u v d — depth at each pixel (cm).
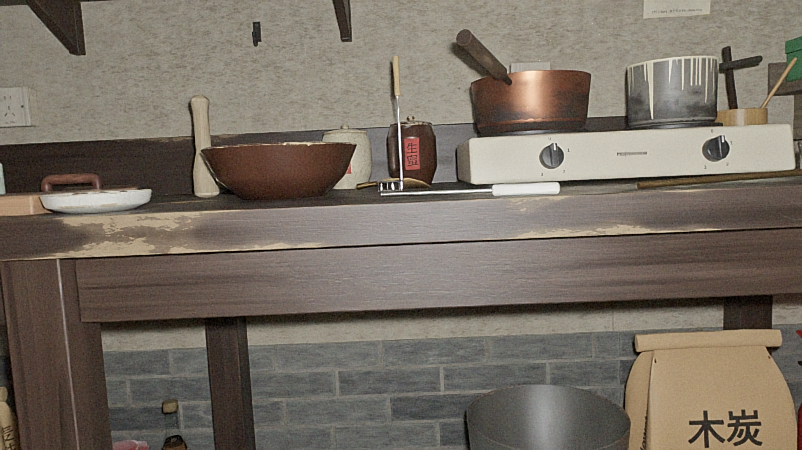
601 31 126.5
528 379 134.9
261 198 80.9
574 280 66.5
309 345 134.7
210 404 136.5
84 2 127.3
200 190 99.1
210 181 99.4
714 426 97.4
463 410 135.9
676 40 126.5
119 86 129.1
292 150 76.0
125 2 127.2
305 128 129.5
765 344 101.3
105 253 62.0
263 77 128.5
